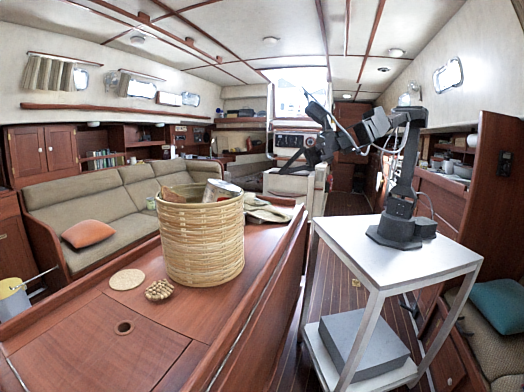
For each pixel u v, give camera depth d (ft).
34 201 3.664
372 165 12.378
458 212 2.930
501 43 1.899
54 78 3.733
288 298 2.596
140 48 5.470
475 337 1.901
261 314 1.412
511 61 1.831
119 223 5.226
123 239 4.544
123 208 5.749
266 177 9.783
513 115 2.098
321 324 3.178
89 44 4.377
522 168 2.118
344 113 13.820
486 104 2.706
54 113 4.254
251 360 1.312
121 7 3.232
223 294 1.497
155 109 7.695
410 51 4.945
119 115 6.282
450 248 1.994
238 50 6.289
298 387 2.704
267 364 1.903
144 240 5.215
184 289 1.518
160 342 1.037
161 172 7.783
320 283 5.340
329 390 2.251
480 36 2.300
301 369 3.021
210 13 3.991
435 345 2.114
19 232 3.514
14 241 3.393
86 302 1.226
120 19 3.676
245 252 2.107
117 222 5.276
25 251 3.644
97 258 3.832
